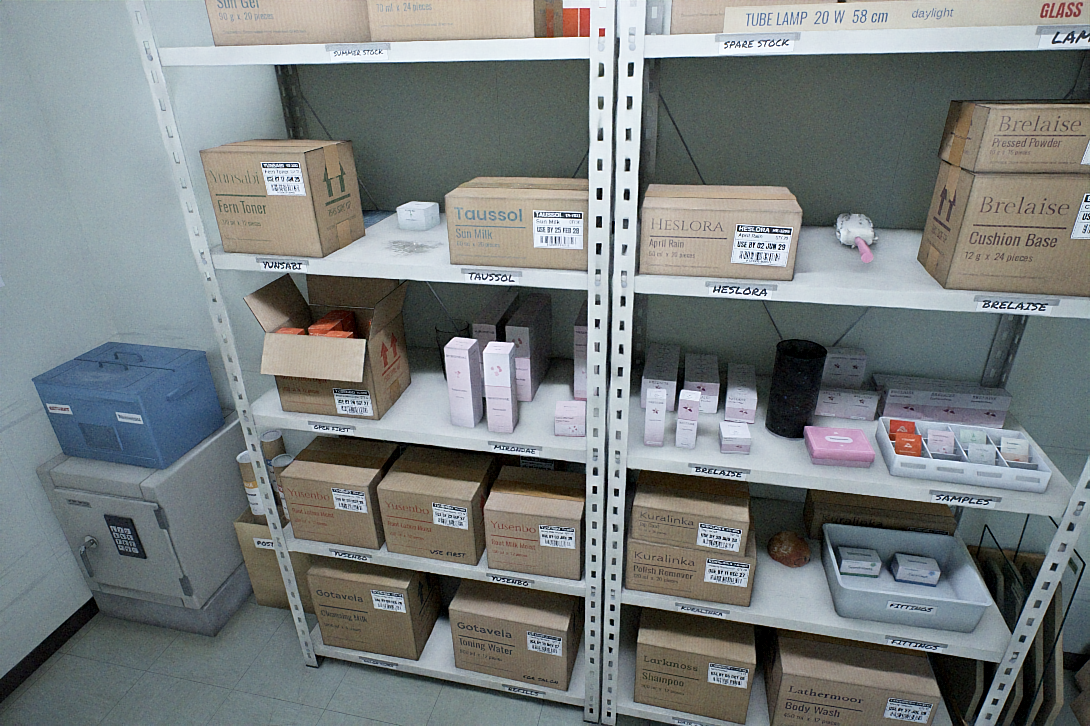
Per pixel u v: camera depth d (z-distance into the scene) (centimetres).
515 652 172.8
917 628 142.0
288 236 132.1
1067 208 99.1
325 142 135.5
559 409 142.6
